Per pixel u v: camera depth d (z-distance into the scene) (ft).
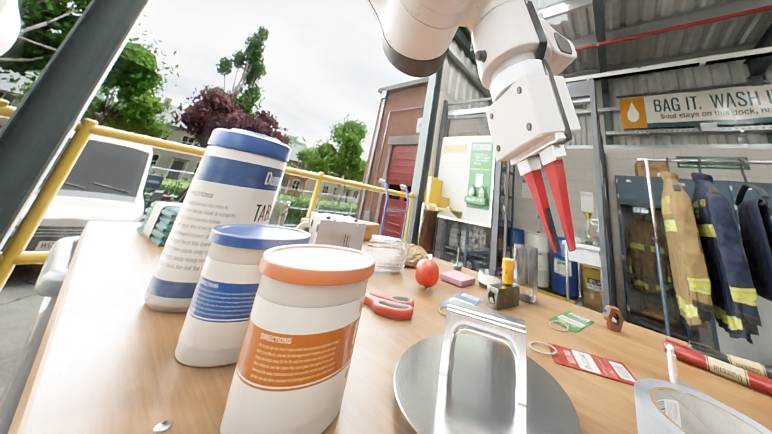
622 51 15.850
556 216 16.544
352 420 0.663
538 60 0.799
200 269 1.044
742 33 13.111
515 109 0.760
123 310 0.950
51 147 3.755
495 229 8.864
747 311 5.034
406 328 1.195
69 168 3.851
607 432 0.778
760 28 12.507
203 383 0.695
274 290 0.620
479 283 2.119
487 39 0.836
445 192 10.590
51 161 3.683
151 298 0.988
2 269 3.365
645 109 15.447
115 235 1.765
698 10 12.131
